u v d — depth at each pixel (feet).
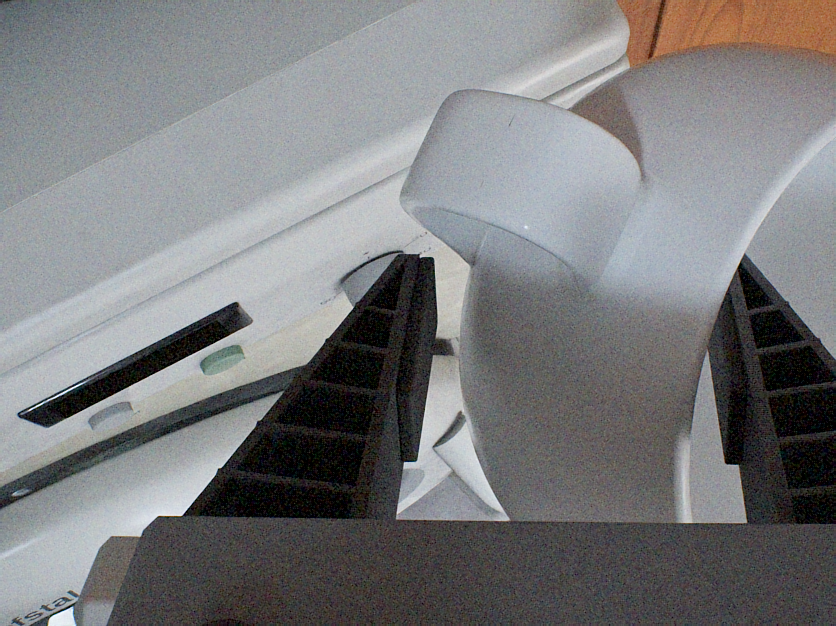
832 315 0.799
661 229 0.567
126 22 1.415
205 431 1.968
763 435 0.491
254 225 1.376
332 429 0.543
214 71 1.398
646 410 0.560
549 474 0.609
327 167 1.372
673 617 0.323
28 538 1.871
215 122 1.388
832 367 0.528
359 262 1.570
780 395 0.513
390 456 0.528
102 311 1.383
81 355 1.453
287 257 1.471
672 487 0.559
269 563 0.347
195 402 1.957
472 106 0.550
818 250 0.794
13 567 1.872
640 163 0.590
